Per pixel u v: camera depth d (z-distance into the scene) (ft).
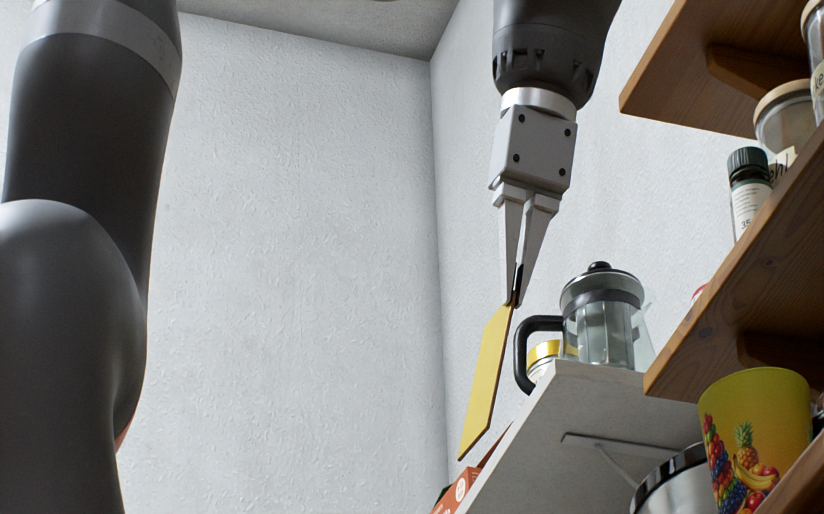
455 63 12.526
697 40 8.160
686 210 9.450
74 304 5.925
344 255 12.229
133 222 6.460
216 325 11.791
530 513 9.363
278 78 12.576
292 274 12.072
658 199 9.732
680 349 7.744
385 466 11.766
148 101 6.466
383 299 12.192
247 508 11.408
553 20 7.142
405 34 12.778
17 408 5.803
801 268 7.415
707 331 7.668
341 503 11.592
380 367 12.008
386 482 11.729
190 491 11.344
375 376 11.974
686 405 8.788
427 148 12.707
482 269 11.732
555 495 9.262
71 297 5.928
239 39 12.601
